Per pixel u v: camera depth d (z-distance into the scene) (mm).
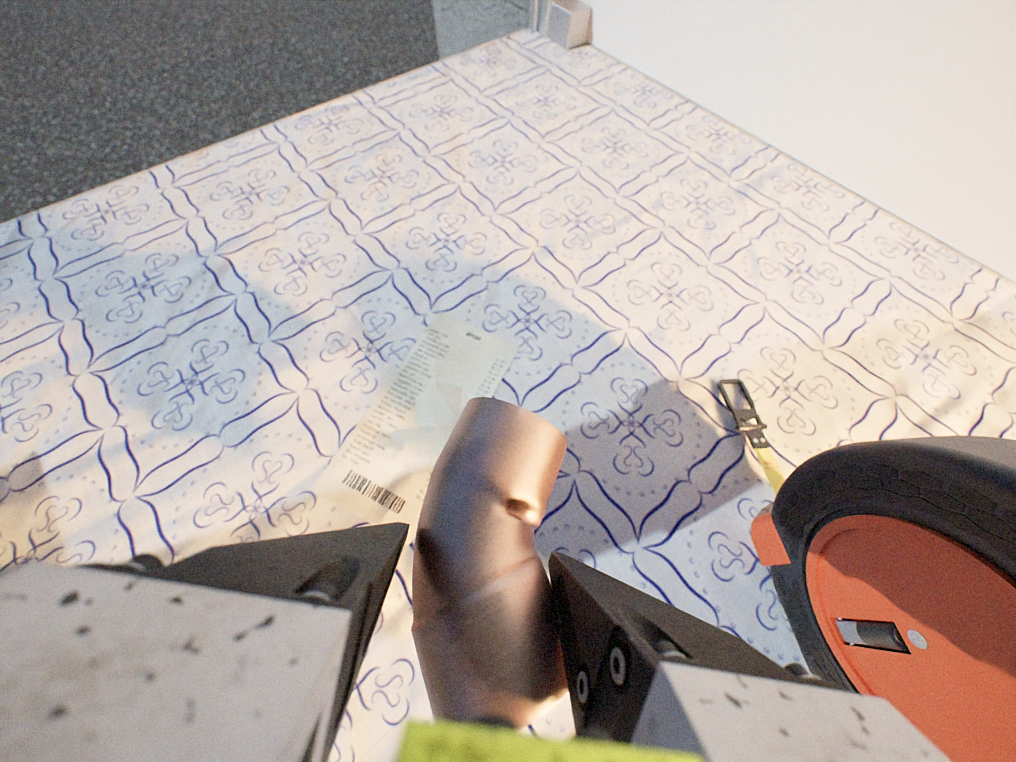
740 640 75
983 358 275
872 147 327
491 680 84
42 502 214
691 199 346
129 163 1548
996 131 272
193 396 246
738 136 392
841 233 330
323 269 297
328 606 53
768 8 328
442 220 325
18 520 209
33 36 1991
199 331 268
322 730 50
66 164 1535
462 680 85
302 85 1843
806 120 352
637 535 214
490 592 93
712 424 246
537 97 416
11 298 277
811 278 306
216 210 324
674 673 54
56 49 1937
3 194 1447
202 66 1898
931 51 274
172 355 259
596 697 72
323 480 223
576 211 334
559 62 452
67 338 263
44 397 243
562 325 278
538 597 98
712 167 368
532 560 106
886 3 277
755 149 383
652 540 213
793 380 262
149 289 284
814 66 326
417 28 2138
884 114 310
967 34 258
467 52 457
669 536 214
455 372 258
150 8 2166
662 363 266
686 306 289
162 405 242
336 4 2249
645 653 60
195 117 1702
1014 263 302
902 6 272
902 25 277
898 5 273
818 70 326
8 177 1491
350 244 310
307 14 2182
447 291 290
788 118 361
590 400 251
